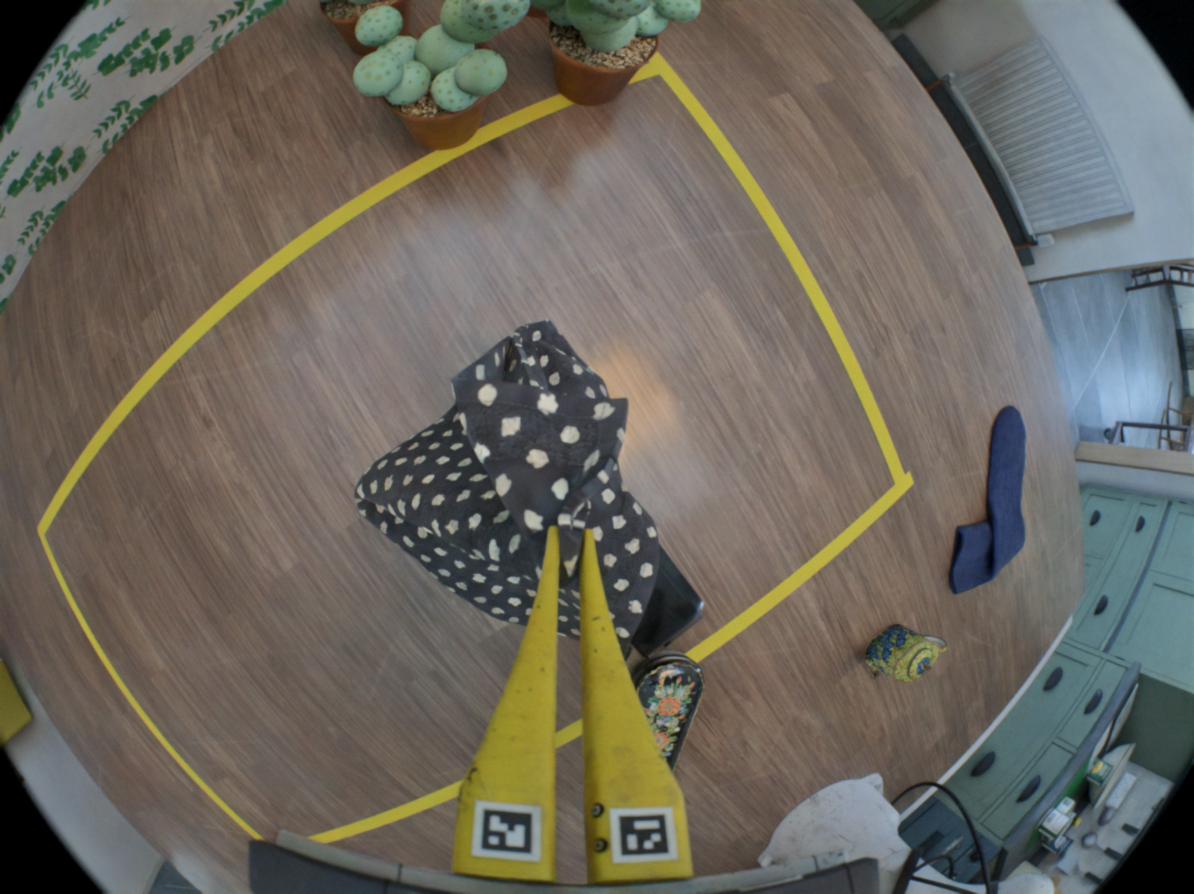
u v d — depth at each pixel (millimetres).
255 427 335
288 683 348
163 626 320
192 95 288
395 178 343
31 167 148
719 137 388
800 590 425
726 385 400
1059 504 512
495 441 197
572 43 294
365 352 350
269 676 344
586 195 372
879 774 475
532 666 121
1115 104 574
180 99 285
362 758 362
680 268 388
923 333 437
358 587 357
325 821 356
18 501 261
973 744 518
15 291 239
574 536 166
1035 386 484
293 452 343
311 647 351
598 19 232
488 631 378
